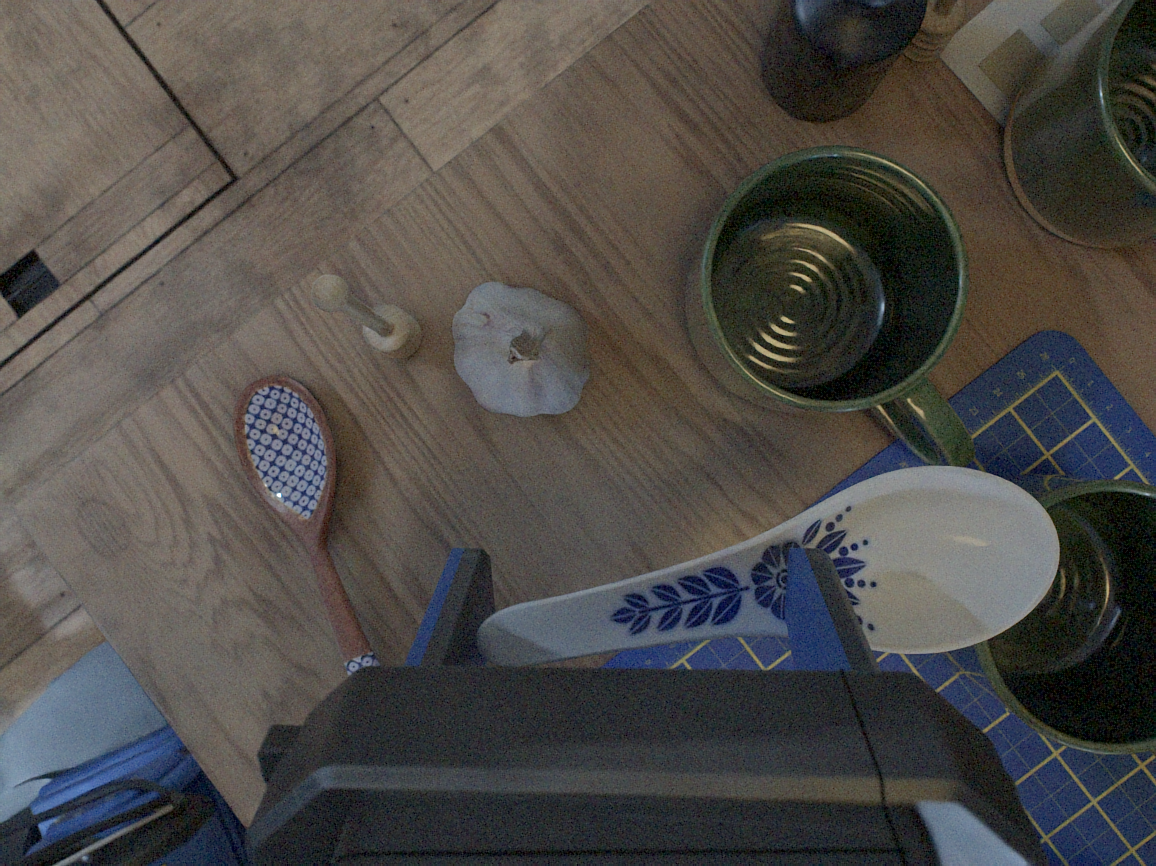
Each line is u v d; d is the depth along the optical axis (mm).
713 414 391
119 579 401
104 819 634
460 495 395
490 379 354
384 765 129
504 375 352
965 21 389
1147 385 383
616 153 395
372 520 396
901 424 361
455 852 118
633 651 388
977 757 135
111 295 1328
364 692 143
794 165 321
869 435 387
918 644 212
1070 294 385
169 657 399
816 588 186
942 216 316
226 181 1325
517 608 188
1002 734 380
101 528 402
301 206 1319
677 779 125
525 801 125
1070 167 338
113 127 1335
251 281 1320
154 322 1325
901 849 115
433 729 135
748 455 390
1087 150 325
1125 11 310
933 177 389
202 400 401
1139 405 383
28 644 1323
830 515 218
